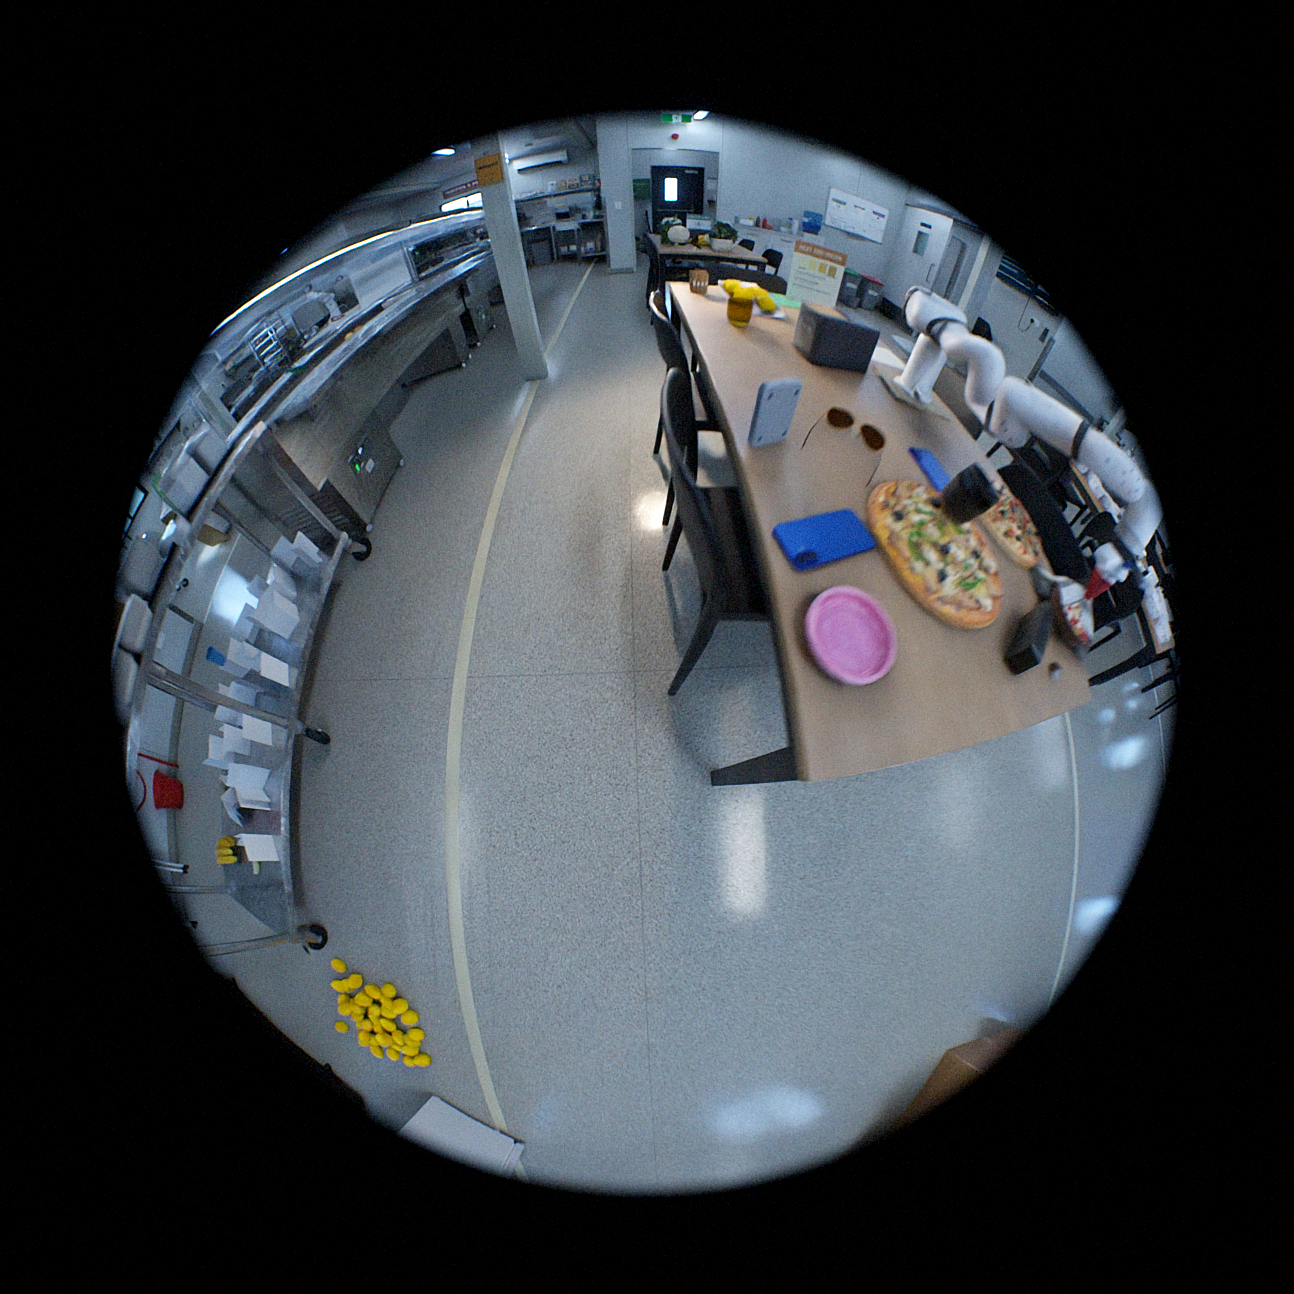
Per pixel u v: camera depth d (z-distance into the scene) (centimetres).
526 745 109.4
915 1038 58.2
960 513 42.7
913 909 83.0
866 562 45.2
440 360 196.7
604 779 105.5
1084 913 55.0
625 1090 62.3
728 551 79.5
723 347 70.3
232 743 75.5
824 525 46.5
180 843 74.4
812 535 45.8
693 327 76.1
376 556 140.7
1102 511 62.0
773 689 114.2
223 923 63.2
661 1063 67.9
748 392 61.1
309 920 79.2
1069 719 100.3
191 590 155.1
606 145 122.3
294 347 180.5
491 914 89.2
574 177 240.6
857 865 91.8
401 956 79.9
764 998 76.9
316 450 94.0
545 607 126.7
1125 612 55.4
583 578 130.6
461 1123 41.6
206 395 77.2
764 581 50.7
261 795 75.4
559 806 102.6
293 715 92.1
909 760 35.2
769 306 81.2
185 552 40.1
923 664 39.5
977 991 60.5
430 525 145.0
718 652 119.2
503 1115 51.8
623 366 192.3
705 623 69.8
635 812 101.7
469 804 102.4
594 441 160.3
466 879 93.2
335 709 113.8
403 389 211.6
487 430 170.4
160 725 84.8
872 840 94.4
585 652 120.2
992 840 87.4
